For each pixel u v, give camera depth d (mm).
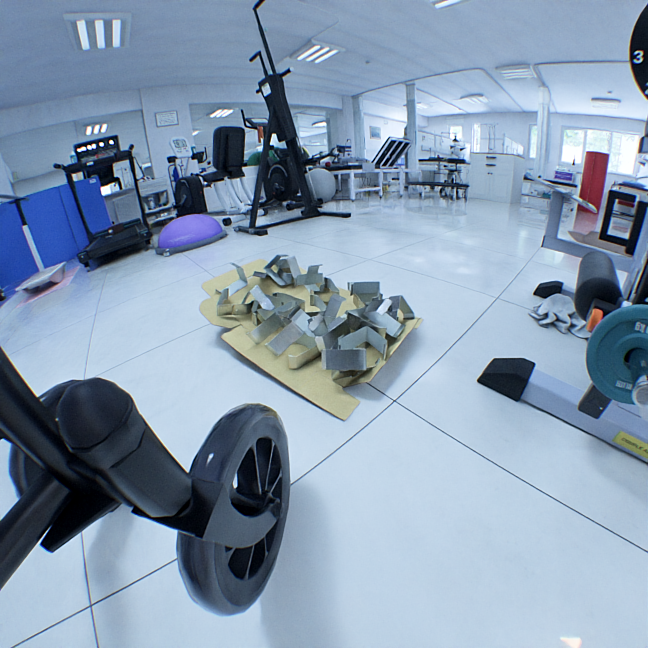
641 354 181
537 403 411
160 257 1742
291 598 217
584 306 339
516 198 3579
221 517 133
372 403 488
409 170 3848
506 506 282
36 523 66
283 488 306
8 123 1713
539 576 190
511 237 1533
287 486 315
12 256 2090
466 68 3312
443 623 176
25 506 66
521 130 5655
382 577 234
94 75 1977
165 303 978
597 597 143
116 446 83
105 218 3130
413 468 363
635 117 3160
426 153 5694
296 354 596
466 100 5057
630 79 1957
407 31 2340
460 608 186
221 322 652
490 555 231
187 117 3552
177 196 3243
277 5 1727
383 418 454
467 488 319
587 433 342
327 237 1657
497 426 403
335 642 172
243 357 639
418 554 253
